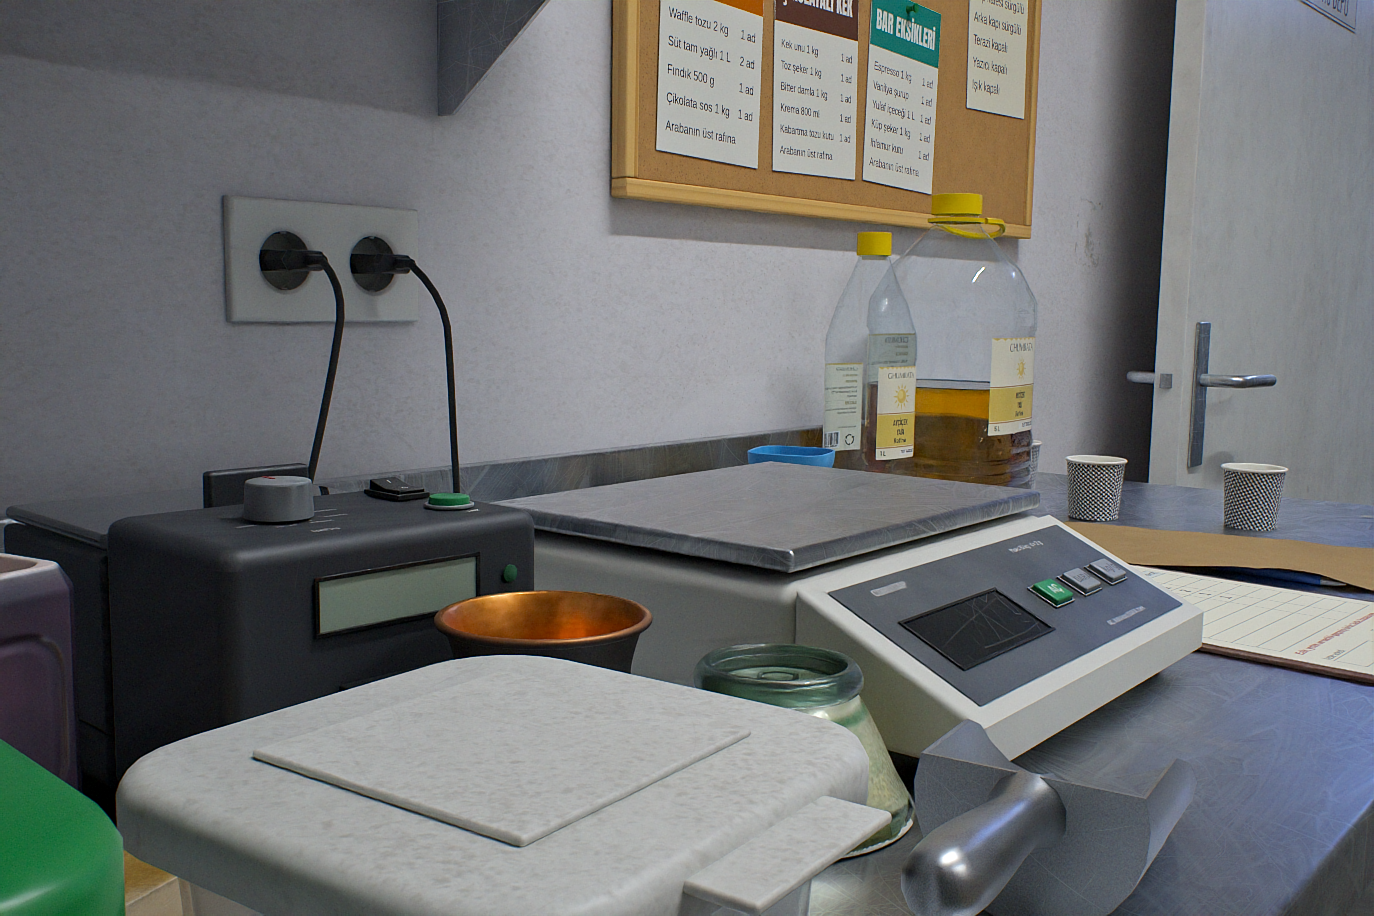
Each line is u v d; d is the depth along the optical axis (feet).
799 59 4.182
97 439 2.602
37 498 2.523
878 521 2.370
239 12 2.753
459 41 3.092
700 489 2.738
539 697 1.209
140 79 2.604
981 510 2.593
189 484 2.763
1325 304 7.318
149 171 2.635
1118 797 1.442
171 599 1.649
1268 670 2.608
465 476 3.250
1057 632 2.265
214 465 2.803
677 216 3.884
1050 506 4.705
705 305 4.022
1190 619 2.562
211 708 1.598
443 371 3.259
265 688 1.603
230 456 2.830
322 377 2.990
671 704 1.219
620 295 3.726
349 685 1.672
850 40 4.392
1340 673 2.564
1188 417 5.883
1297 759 2.094
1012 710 1.954
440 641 1.792
